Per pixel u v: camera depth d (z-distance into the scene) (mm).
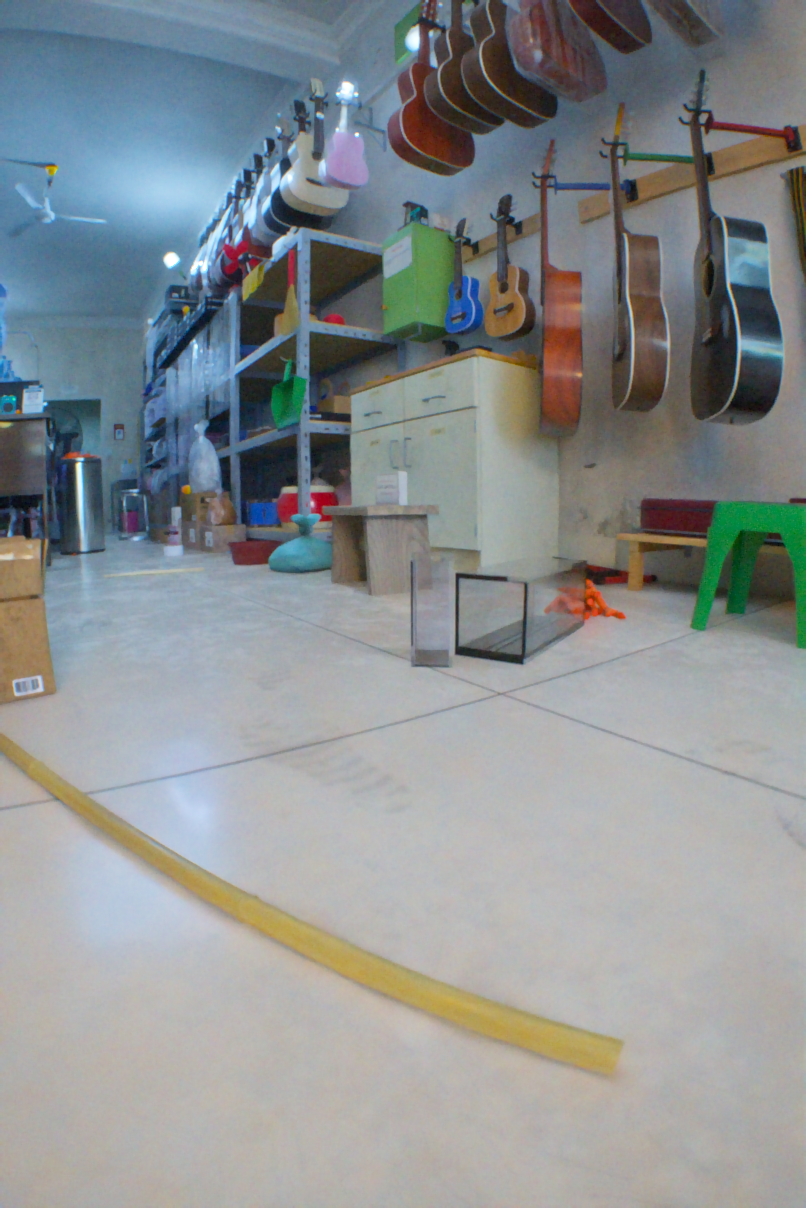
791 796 361
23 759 421
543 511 1882
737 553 1046
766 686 620
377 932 268
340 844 353
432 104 1487
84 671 739
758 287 958
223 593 1453
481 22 1225
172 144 3635
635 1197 112
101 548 3310
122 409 8303
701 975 212
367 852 344
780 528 810
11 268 5330
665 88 1198
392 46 2228
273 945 256
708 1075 156
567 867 317
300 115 2527
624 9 960
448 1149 142
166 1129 143
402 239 2087
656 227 1391
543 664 765
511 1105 159
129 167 3860
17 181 3618
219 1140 142
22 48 2088
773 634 890
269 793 421
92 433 10852
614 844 336
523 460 1796
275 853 341
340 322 2402
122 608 1250
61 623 1080
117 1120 143
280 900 293
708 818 351
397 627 1018
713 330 1090
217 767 463
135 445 8534
